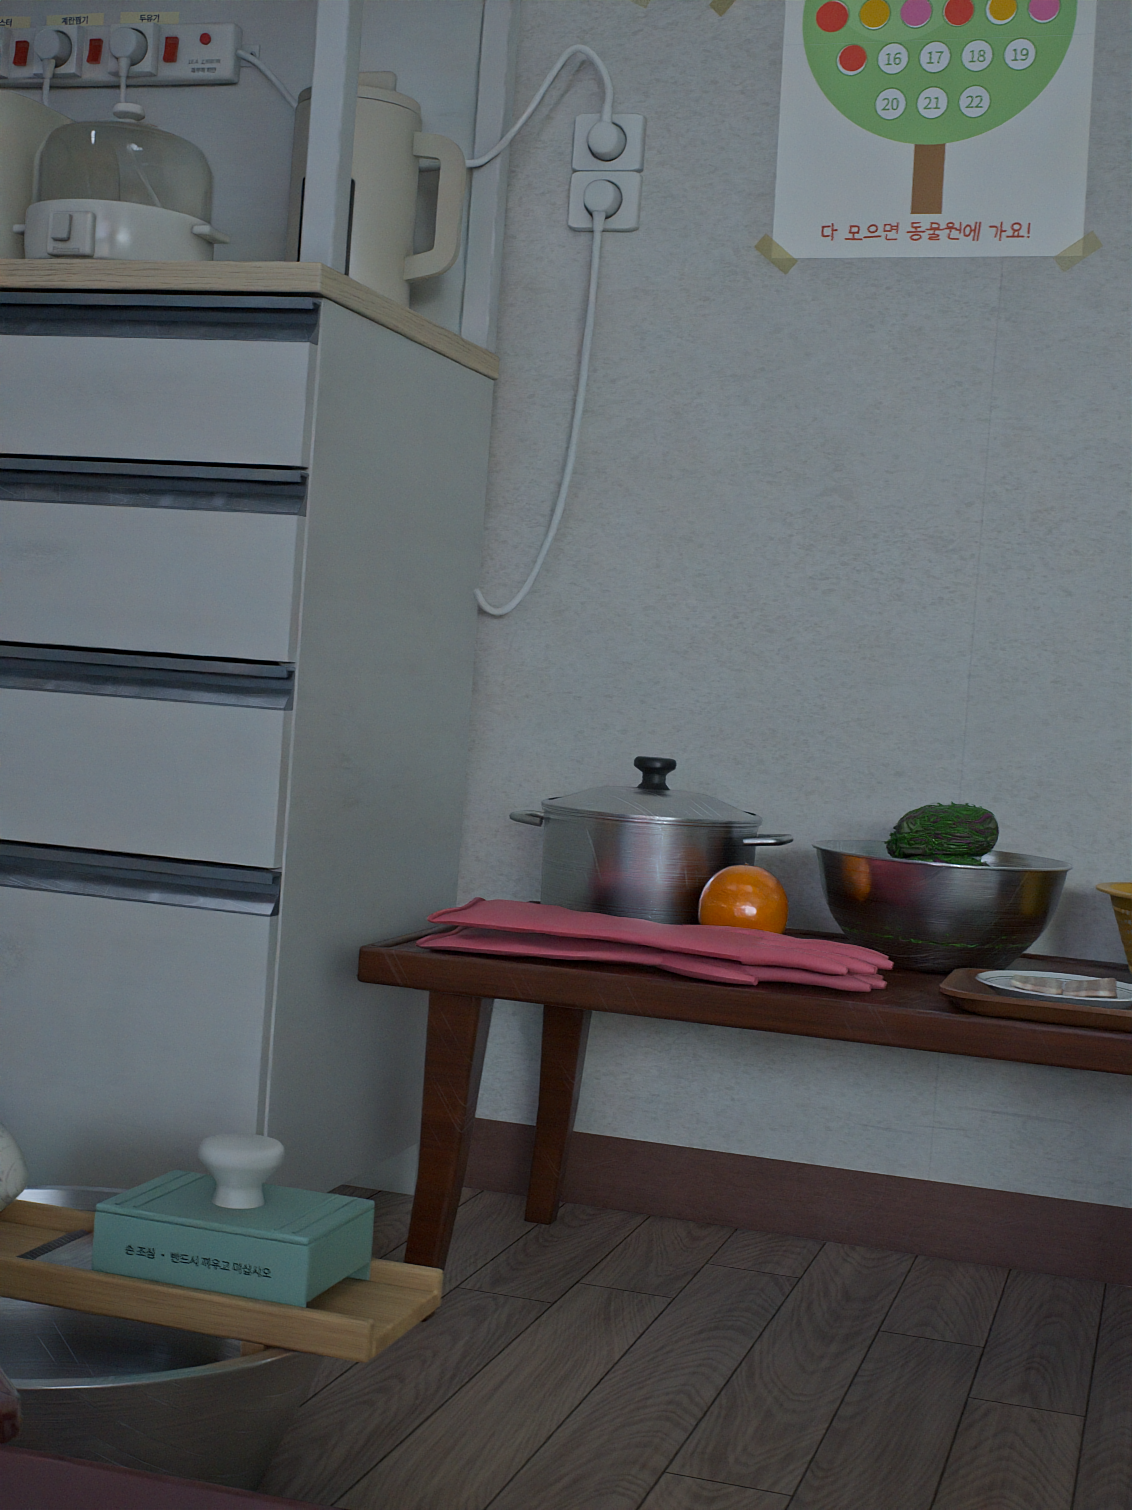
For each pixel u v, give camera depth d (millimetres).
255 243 2151
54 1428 1118
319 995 1791
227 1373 1139
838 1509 1359
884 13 1992
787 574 2029
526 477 2106
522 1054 2117
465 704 2090
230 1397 1171
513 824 2116
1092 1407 1596
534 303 2101
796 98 2019
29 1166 1753
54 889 1743
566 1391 1547
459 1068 1676
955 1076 1989
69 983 1739
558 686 2099
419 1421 1463
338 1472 1360
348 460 1757
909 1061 2002
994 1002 1539
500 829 2120
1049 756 1959
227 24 2131
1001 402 1967
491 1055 2127
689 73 2050
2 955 1758
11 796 1753
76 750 1734
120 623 1720
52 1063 1745
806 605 2024
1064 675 1953
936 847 1801
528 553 2107
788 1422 1515
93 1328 1456
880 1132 2011
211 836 1699
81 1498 728
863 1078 2015
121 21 2189
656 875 1812
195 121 2169
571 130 2087
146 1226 1215
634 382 2071
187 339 1699
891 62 1991
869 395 2003
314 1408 1473
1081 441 1946
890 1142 2008
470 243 2067
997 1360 1695
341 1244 1233
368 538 1813
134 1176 1724
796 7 2017
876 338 2000
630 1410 1517
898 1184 2005
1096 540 1943
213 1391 1158
